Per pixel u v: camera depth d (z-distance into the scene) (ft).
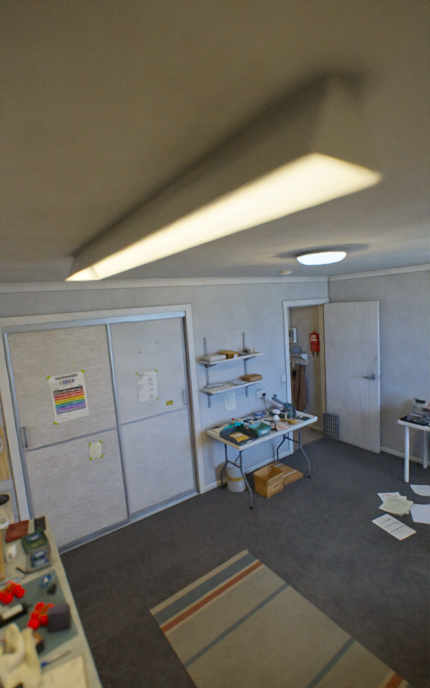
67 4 1.001
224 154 2.016
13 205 2.765
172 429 11.917
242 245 5.640
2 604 4.845
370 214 4.008
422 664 6.176
